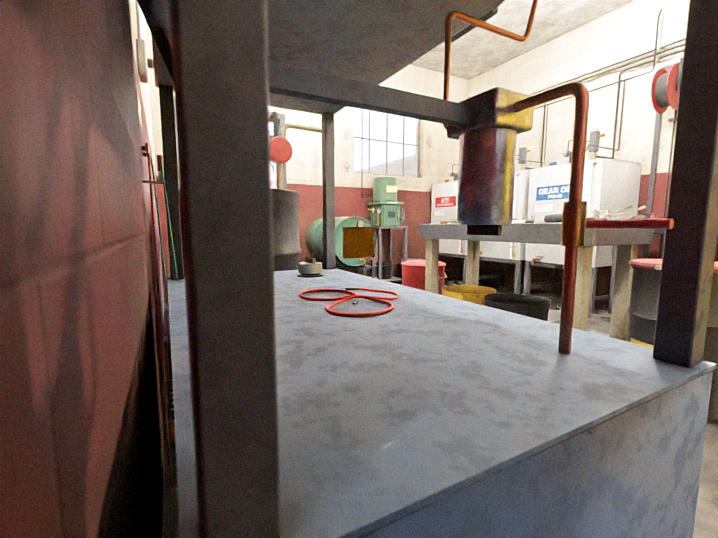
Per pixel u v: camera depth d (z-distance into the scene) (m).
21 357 0.139
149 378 0.853
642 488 0.392
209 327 0.168
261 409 0.184
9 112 0.143
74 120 0.253
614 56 3.905
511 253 4.313
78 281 0.235
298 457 0.273
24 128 0.158
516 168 5.052
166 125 1.123
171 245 1.149
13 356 0.132
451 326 0.629
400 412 0.339
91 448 0.242
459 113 0.559
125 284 0.491
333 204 1.424
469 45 4.628
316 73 0.443
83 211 0.262
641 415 0.372
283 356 0.484
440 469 0.260
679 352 0.453
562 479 0.311
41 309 0.164
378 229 4.720
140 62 1.241
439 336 0.572
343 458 0.272
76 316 0.224
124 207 0.541
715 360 1.533
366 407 0.349
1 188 0.131
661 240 3.517
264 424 0.186
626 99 3.828
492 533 0.272
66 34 0.246
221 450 0.176
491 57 4.957
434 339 0.557
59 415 0.180
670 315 0.459
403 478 0.251
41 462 0.153
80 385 0.224
